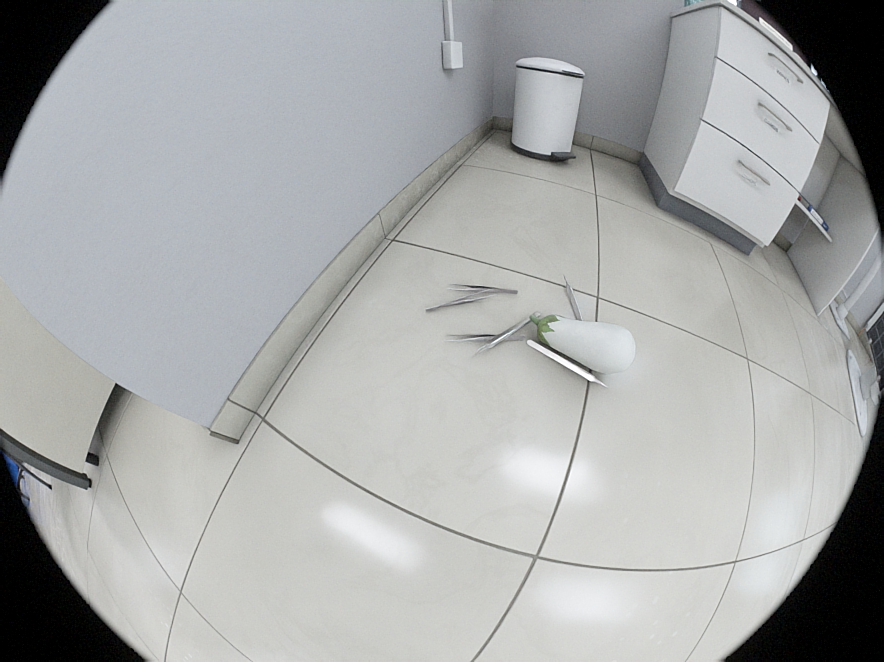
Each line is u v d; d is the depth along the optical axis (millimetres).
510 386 375
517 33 646
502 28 648
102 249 111
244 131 215
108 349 134
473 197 677
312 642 144
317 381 398
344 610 190
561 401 353
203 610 126
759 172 293
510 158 840
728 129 291
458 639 162
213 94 153
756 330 359
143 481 257
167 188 161
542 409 350
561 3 452
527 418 345
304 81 247
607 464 289
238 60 151
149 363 188
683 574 143
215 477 295
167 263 191
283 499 287
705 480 228
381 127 437
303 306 419
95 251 104
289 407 372
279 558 230
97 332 119
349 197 444
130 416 340
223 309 281
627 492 258
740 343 351
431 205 663
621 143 844
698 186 478
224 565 203
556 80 573
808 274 373
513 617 177
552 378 376
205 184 202
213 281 256
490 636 162
